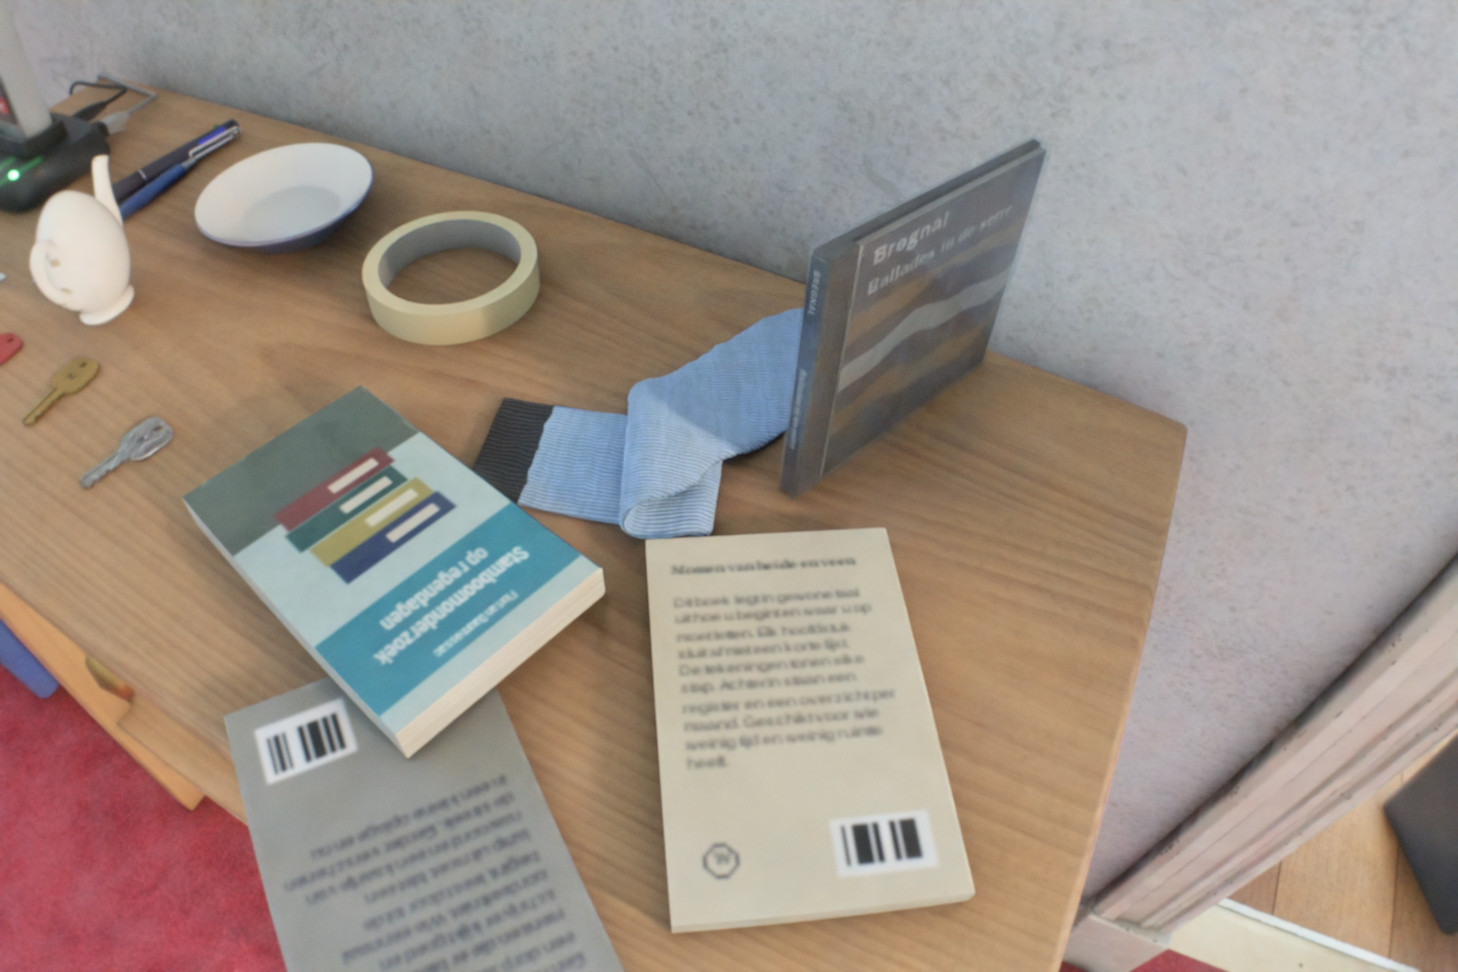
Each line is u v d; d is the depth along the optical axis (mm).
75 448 397
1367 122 341
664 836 305
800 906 283
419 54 546
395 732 293
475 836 291
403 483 371
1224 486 500
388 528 354
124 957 891
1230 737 638
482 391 437
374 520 356
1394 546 469
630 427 407
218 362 441
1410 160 342
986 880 300
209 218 490
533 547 350
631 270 505
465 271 497
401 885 277
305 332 459
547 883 283
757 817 302
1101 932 884
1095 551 397
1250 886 1038
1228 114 369
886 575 370
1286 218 386
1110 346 476
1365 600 502
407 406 428
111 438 403
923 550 392
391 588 334
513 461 405
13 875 929
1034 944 286
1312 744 571
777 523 396
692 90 484
